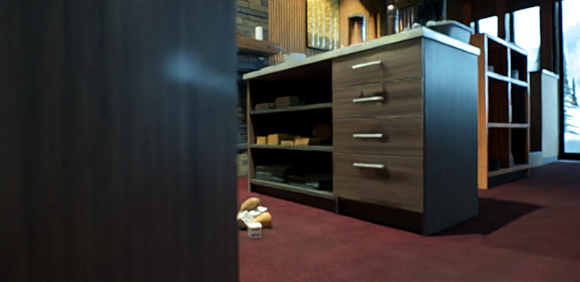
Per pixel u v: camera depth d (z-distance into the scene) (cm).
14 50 41.0
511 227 154.7
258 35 363.0
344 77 177.2
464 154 168.1
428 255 121.4
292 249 130.0
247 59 365.6
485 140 258.9
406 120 148.8
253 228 144.2
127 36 49.3
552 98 471.5
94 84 46.6
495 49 300.6
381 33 340.2
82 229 45.7
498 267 109.3
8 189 40.6
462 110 166.7
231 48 60.8
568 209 187.8
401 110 150.7
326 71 225.1
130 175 49.7
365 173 167.1
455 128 161.7
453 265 111.8
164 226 52.9
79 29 45.4
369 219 172.8
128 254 49.5
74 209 45.1
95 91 46.7
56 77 43.8
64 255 44.4
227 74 59.9
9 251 40.7
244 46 342.5
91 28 46.3
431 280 100.8
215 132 58.5
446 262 114.5
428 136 145.2
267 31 383.1
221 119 59.2
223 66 59.4
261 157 263.0
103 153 47.4
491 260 115.4
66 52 44.5
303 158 289.0
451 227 156.6
